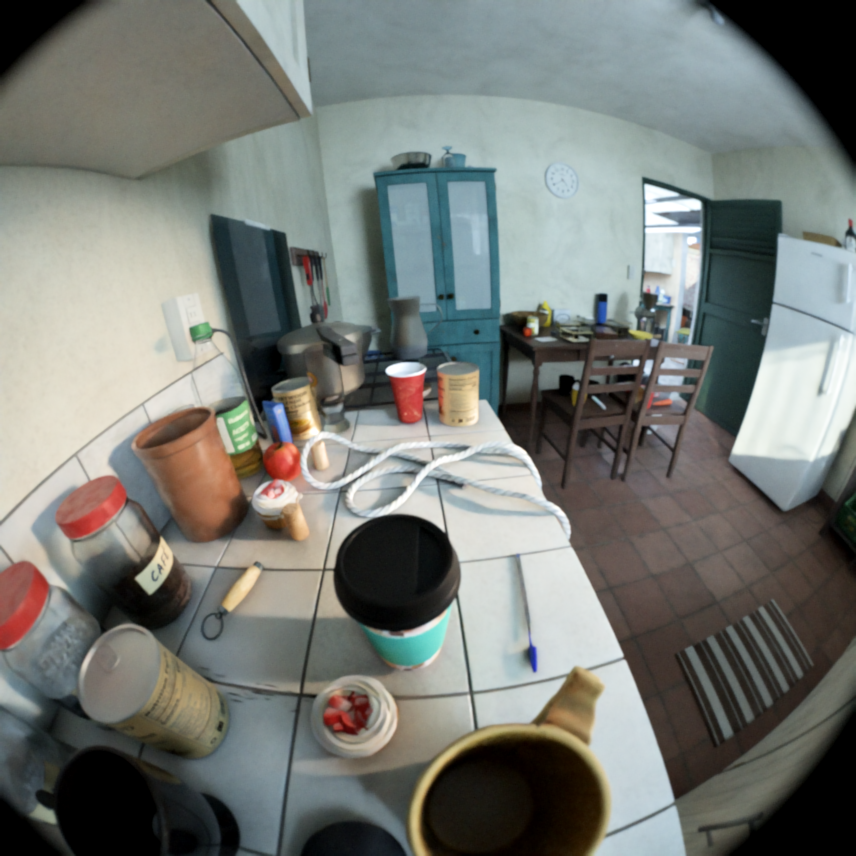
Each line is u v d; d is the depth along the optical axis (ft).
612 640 0.742
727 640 2.312
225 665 0.800
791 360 3.116
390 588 0.589
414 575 0.611
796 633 1.754
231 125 0.931
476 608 0.947
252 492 1.629
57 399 0.841
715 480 4.898
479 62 3.338
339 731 0.540
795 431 3.190
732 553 3.377
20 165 0.395
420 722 0.650
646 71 2.279
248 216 2.502
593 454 6.417
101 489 0.782
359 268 6.791
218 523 1.296
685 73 1.788
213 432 1.247
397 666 0.772
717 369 6.519
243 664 0.809
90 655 0.468
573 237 6.230
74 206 0.752
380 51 3.042
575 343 5.536
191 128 0.836
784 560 2.778
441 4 1.856
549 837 0.245
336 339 2.050
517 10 1.778
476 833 0.361
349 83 4.005
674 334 12.982
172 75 0.461
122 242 1.106
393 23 2.309
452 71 3.713
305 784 0.501
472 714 0.657
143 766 0.283
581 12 1.448
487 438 1.876
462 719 0.643
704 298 6.447
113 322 1.133
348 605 0.597
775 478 3.716
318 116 4.918
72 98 0.298
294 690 0.743
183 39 0.324
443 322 6.216
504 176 5.629
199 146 1.021
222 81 0.599
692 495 4.727
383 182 4.850
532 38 2.389
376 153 5.443
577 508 5.101
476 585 1.026
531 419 6.315
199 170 1.630
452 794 0.458
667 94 2.682
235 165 2.120
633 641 2.871
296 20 0.636
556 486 5.696
